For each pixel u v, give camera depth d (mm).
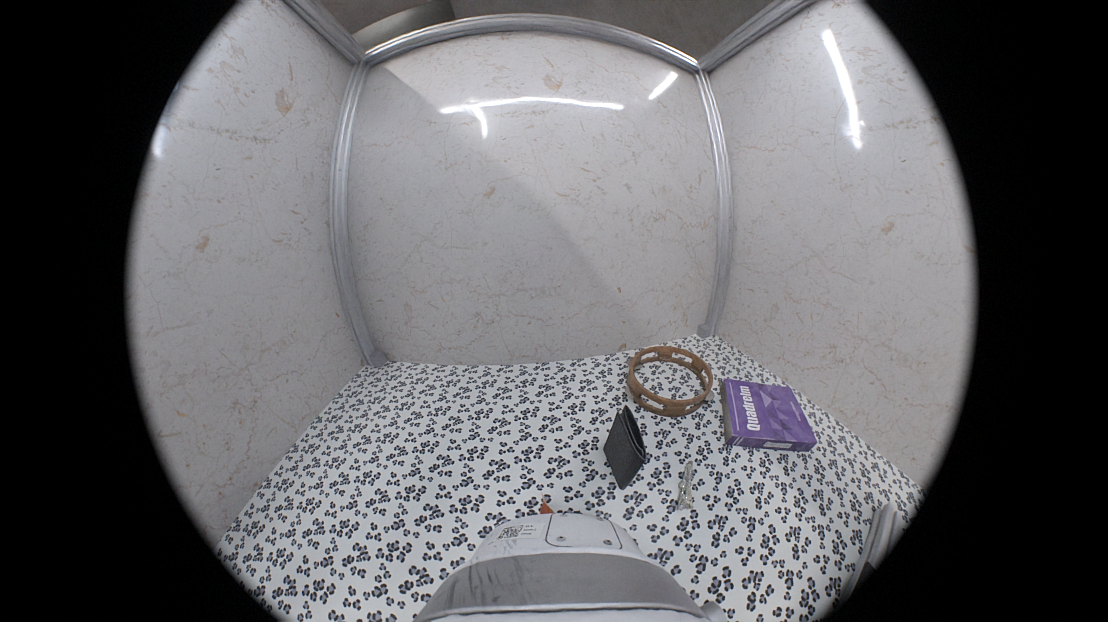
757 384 232
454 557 61
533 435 268
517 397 359
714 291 481
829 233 113
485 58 233
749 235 346
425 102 254
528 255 400
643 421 273
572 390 376
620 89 298
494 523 116
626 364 445
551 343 464
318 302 239
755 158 249
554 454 231
